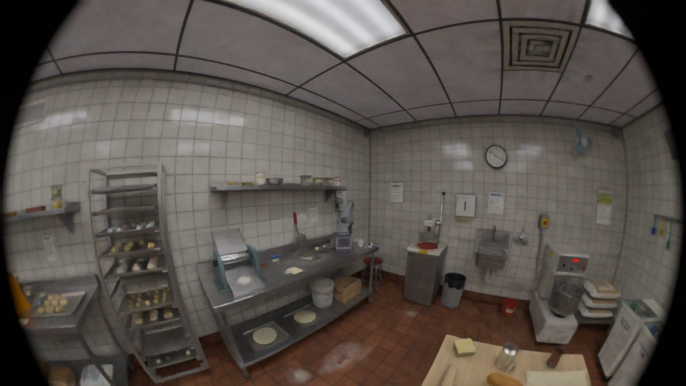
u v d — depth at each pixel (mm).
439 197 2427
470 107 1737
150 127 864
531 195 1571
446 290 2114
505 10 348
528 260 1618
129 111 679
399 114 2313
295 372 1216
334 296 2143
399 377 1149
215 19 549
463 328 1629
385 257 3091
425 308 2156
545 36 333
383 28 821
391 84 1559
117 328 606
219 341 1383
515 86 1024
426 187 2540
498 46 665
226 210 1487
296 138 1983
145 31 334
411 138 2596
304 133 2057
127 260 748
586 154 913
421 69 1232
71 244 367
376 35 900
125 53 372
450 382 393
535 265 1545
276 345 1323
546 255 1356
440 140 2313
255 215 1714
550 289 1194
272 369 1212
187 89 1021
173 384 697
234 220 1553
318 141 2232
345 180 2681
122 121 653
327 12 693
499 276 1893
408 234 2790
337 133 2470
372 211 3189
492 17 449
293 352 1460
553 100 899
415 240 2720
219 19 562
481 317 1736
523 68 744
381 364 1323
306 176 2004
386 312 2154
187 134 1127
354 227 2935
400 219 2861
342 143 2565
